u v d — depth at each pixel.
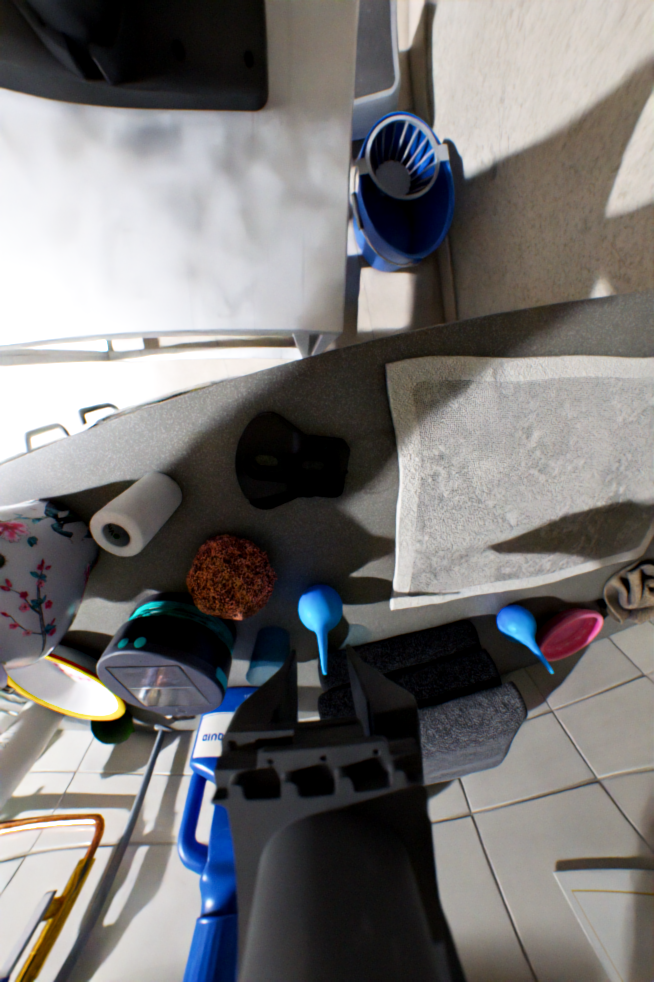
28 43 0.109
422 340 0.207
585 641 0.386
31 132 0.125
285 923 0.050
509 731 0.238
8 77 0.115
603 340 0.207
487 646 0.405
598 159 0.334
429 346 0.209
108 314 0.175
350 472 0.255
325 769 0.084
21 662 0.178
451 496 0.267
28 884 0.331
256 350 0.868
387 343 0.207
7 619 0.158
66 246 0.152
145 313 0.177
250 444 0.218
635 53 0.293
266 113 0.129
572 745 0.331
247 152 0.138
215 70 0.113
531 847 0.261
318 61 0.119
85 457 0.234
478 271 0.713
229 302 0.178
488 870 0.255
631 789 0.276
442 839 0.288
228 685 0.415
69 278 0.161
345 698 0.315
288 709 0.132
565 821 0.270
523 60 0.391
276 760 0.085
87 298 0.168
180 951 0.260
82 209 0.143
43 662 0.371
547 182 0.415
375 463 0.252
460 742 0.243
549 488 0.269
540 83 0.376
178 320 0.181
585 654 0.440
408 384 0.216
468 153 0.562
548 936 0.223
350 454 0.247
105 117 0.124
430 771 0.269
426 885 0.070
